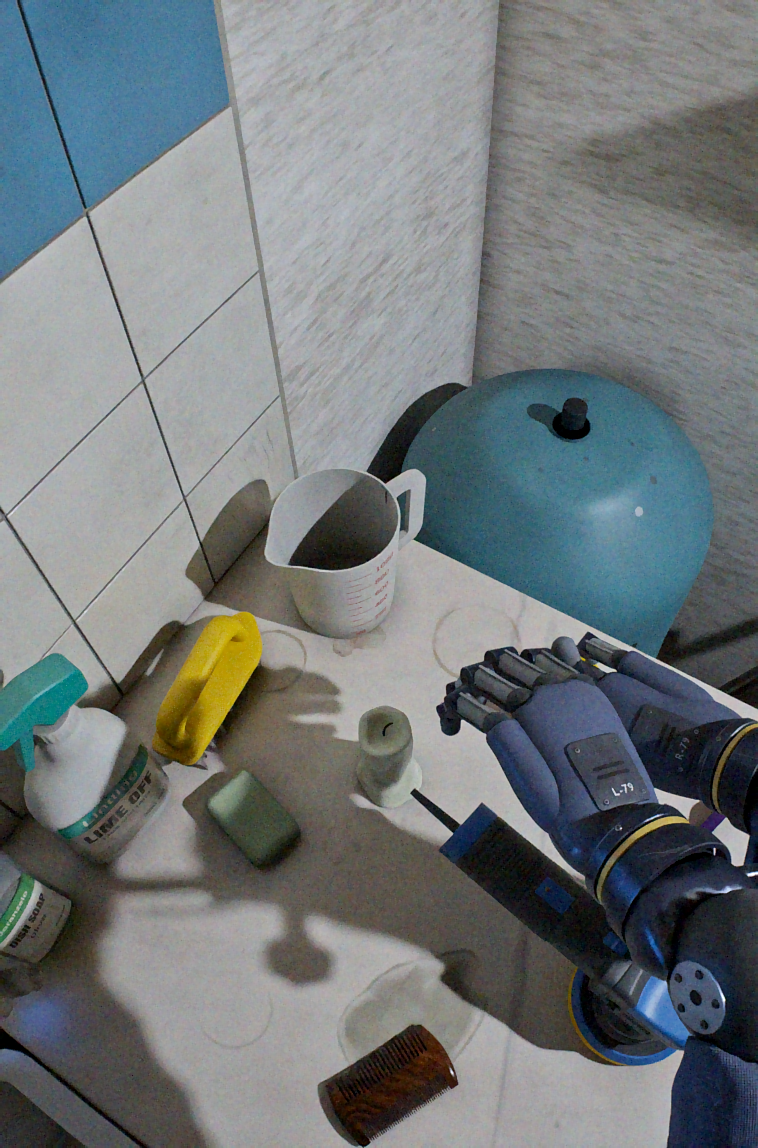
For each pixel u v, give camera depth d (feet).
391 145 2.648
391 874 2.399
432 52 2.587
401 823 2.478
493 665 1.671
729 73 2.554
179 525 2.564
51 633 2.247
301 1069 2.129
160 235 1.916
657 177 2.987
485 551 3.143
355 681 2.730
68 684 1.868
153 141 1.757
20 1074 2.117
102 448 2.093
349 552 2.952
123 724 2.188
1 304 1.616
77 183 1.643
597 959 1.921
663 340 3.533
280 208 2.305
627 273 3.383
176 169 1.857
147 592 2.576
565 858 1.361
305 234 2.472
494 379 3.570
